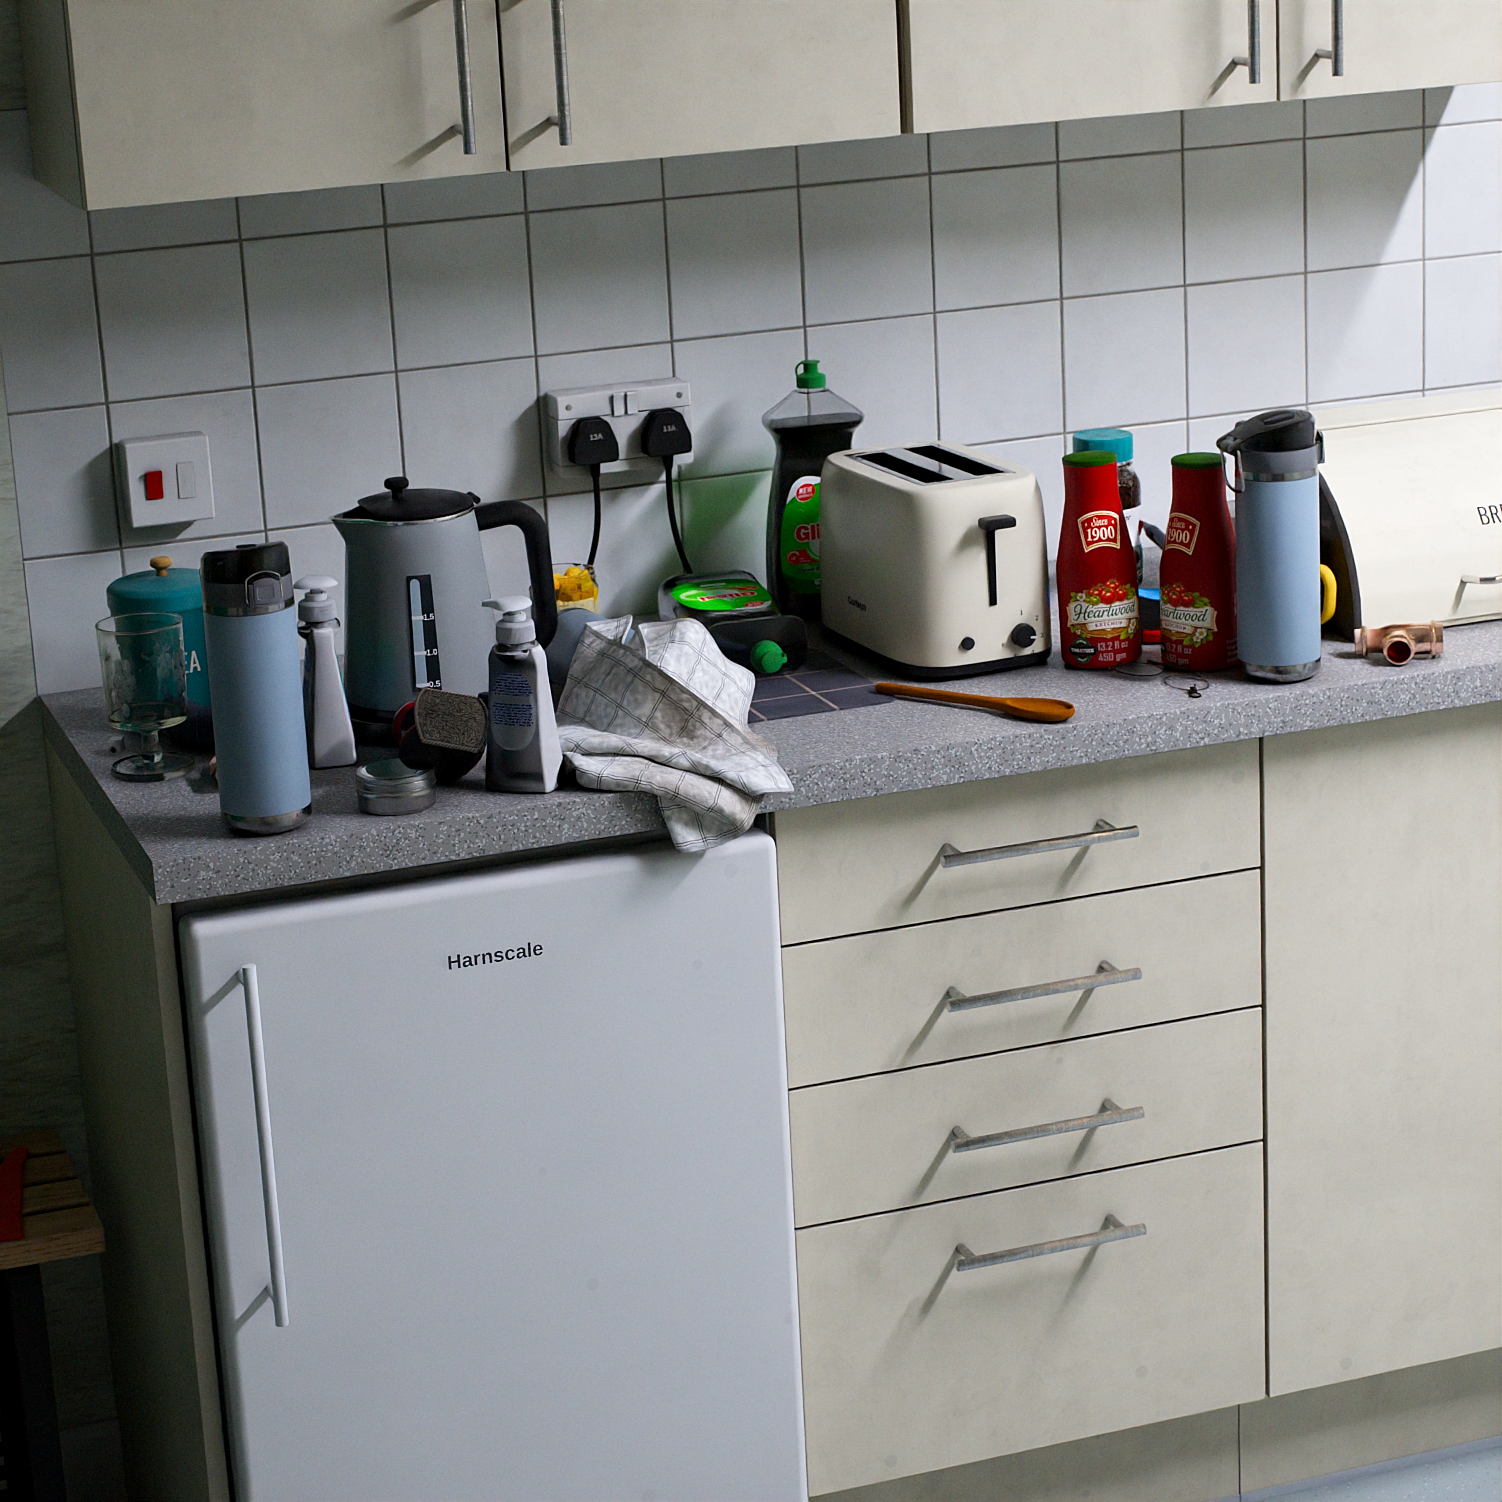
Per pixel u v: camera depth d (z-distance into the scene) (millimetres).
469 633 3445
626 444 3795
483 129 3396
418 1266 3309
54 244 3589
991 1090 3512
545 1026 3292
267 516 3730
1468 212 4113
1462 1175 3724
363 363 3724
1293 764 3535
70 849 3628
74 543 3669
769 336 3866
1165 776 3491
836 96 3505
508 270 3751
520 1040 3287
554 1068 3305
